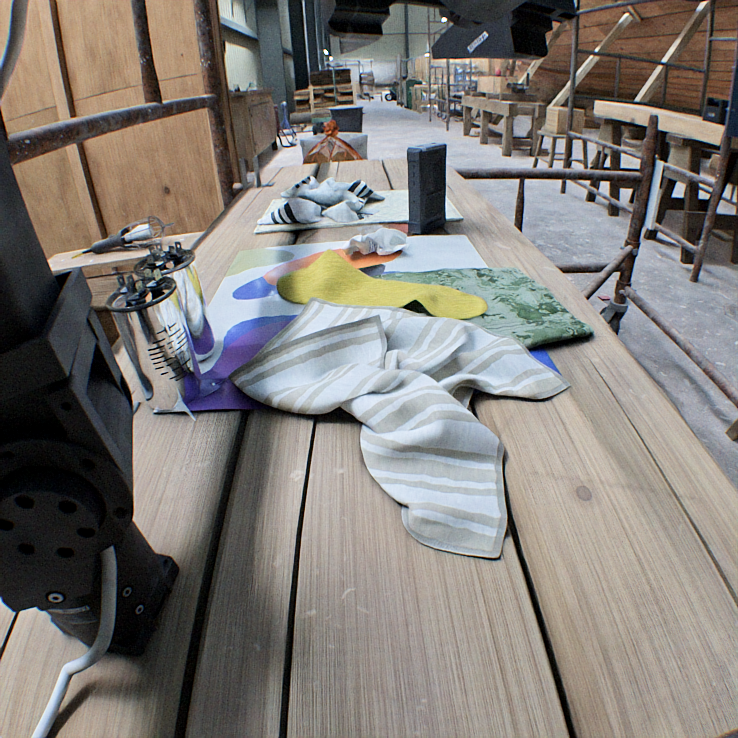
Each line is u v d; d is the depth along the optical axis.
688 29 3.140
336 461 0.286
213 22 1.262
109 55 1.313
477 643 0.185
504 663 0.176
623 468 0.266
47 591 0.134
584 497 0.250
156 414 0.330
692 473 0.256
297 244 0.625
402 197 0.797
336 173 1.045
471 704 0.162
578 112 3.551
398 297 0.454
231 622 0.197
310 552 0.231
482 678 0.172
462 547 0.228
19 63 1.257
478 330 0.387
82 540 0.130
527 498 0.254
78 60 1.301
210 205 1.692
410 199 0.605
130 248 1.282
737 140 1.735
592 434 0.293
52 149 0.416
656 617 0.184
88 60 1.309
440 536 0.232
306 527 0.244
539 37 0.237
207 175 1.623
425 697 0.166
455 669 0.176
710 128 1.788
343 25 0.191
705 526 0.222
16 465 0.116
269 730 0.155
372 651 0.185
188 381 0.329
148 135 1.507
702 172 4.522
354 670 0.178
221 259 0.596
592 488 0.255
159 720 0.155
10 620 0.185
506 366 0.338
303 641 0.190
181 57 1.359
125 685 0.166
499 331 0.394
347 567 0.223
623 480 0.258
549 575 0.213
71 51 1.276
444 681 0.172
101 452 0.130
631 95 6.737
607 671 0.167
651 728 0.142
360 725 0.157
